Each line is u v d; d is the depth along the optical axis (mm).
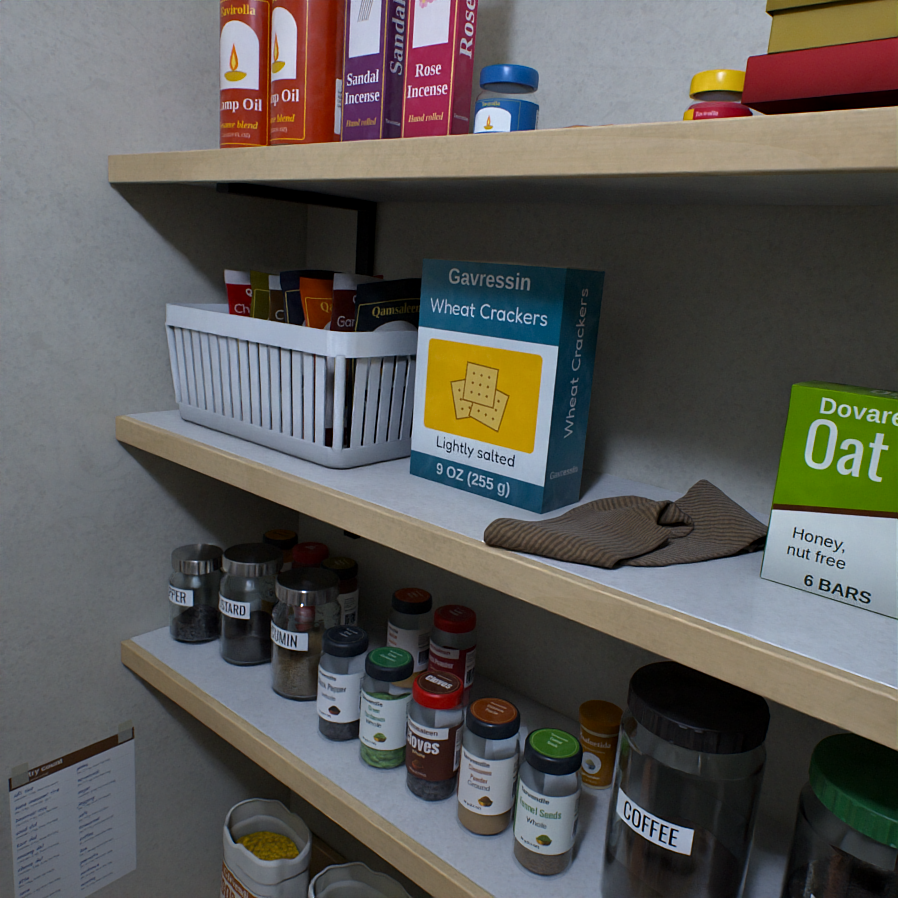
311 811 1219
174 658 933
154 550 978
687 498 648
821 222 642
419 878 655
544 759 615
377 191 807
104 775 990
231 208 962
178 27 869
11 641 868
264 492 730
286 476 708
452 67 670
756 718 551
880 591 496
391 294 764
